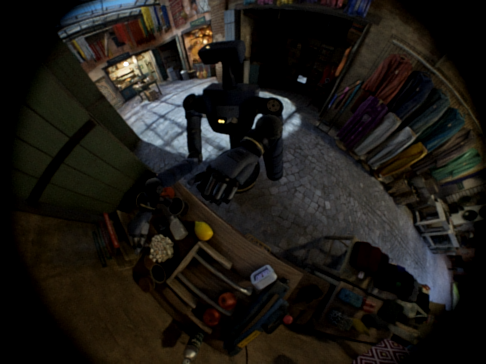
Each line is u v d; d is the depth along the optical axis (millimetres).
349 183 1396
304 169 1466
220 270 315
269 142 220
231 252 348
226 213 1183
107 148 232
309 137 1804
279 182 1361
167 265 284
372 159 1350
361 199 1263
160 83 4506
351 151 1696
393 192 1279
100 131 181
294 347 216
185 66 3443
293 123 1973
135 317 113
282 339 277
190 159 485
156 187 289
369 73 751
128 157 337
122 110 2998
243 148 216
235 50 193
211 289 278
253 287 288
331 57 1591
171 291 231
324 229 1092
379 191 1340
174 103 2466
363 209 1185
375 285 377
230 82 348
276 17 903
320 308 634
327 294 710
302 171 1450
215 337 175
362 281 440
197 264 319
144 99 3170
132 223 220
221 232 379
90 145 167
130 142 1543
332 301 413
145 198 273
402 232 891
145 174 471
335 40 1057
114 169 294
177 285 248
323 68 2035
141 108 2643
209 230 342
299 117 2124
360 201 1247
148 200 266
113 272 180
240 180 185
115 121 1054
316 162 1541
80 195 174
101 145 205
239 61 236
